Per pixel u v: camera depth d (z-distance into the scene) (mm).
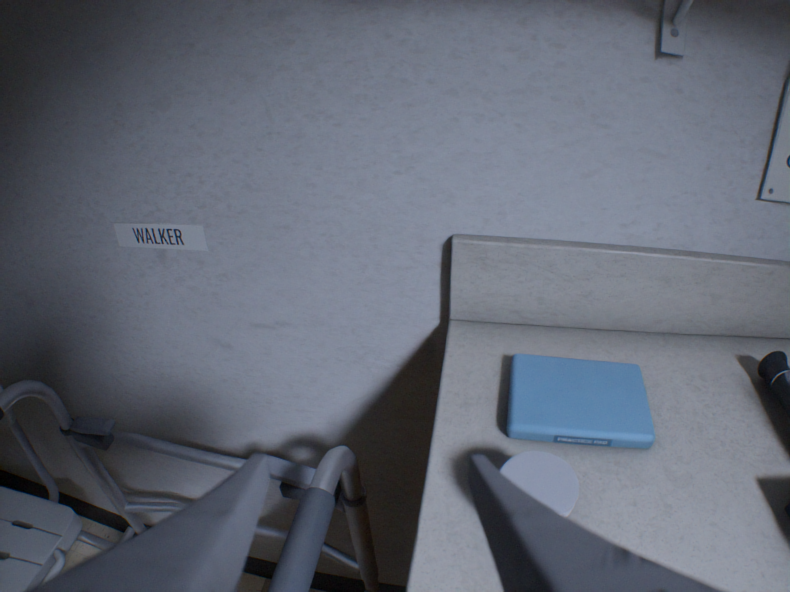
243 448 774
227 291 592
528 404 399
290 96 448
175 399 737
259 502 97
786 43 333
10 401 543
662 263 456
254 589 1052
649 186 437
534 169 451
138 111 476
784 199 404
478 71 410
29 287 668
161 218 549
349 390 650
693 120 393
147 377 721
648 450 366
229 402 712
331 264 545
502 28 385
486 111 429
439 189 478
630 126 410
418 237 510
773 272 435
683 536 291
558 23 373
